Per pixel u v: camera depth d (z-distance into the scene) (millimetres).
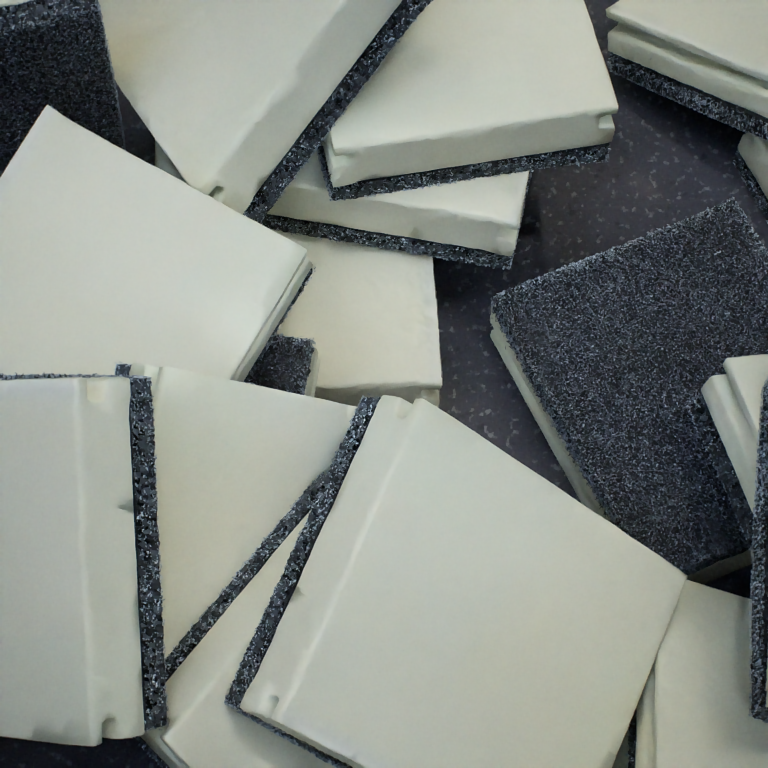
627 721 564
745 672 574
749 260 663
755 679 530
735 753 547
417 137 613
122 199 590
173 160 616
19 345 583
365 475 521
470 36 633
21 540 506
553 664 547
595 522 555
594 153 641
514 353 651
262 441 554
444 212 634
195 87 618
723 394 598
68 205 591
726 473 599
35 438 501
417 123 615
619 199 703
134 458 507
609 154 712
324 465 567
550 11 639
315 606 509
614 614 560
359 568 509
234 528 550
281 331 644
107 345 581
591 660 555
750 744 551
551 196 703
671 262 662
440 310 681
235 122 601
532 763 544
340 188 627
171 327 581
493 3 640
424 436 519
